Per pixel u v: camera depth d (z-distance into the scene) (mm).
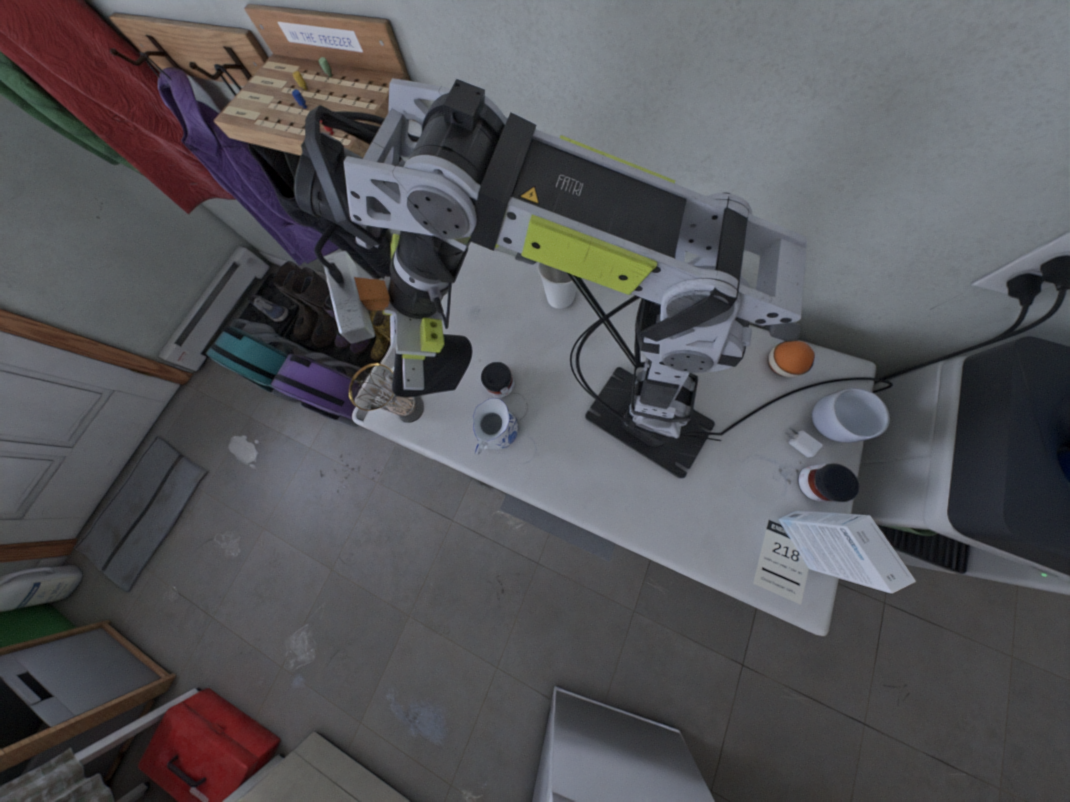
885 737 1096
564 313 747
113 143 910
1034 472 452
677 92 461
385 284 353
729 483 609
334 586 1434
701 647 1229
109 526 1624
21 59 742
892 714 1111
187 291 1697
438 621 1351
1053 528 432
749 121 457
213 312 1784
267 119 597
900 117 391
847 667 1163
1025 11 293
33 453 1401
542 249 224
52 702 1119
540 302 762
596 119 538
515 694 1250
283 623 1413
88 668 1274
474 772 1193
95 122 865
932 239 493
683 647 1235
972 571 685
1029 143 365
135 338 1574
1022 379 490
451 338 531
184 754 1174
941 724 1088
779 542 572
